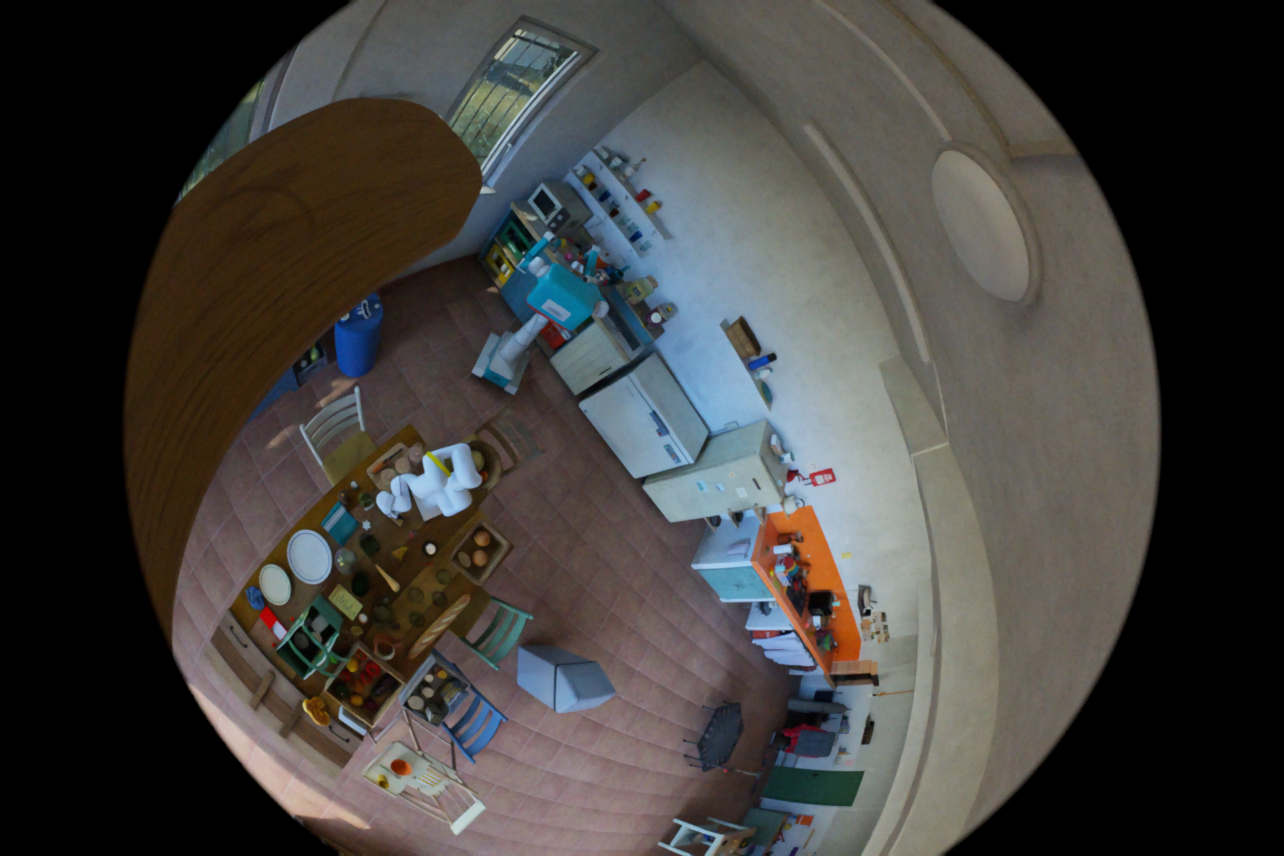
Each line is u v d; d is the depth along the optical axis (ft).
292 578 2.477
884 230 2.927
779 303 8.061
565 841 4.098
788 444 10.461
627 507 11.368
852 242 6.153
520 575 7.827
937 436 4.340
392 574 3.845
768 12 0.754
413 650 3.508
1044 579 0.741
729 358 9.720
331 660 2.365
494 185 6.351
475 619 5.374
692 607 12.176
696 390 10.912
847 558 12.062
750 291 8.240
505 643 4.622
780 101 2.989
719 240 7.750
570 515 9.601
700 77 4.832
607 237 8.986
